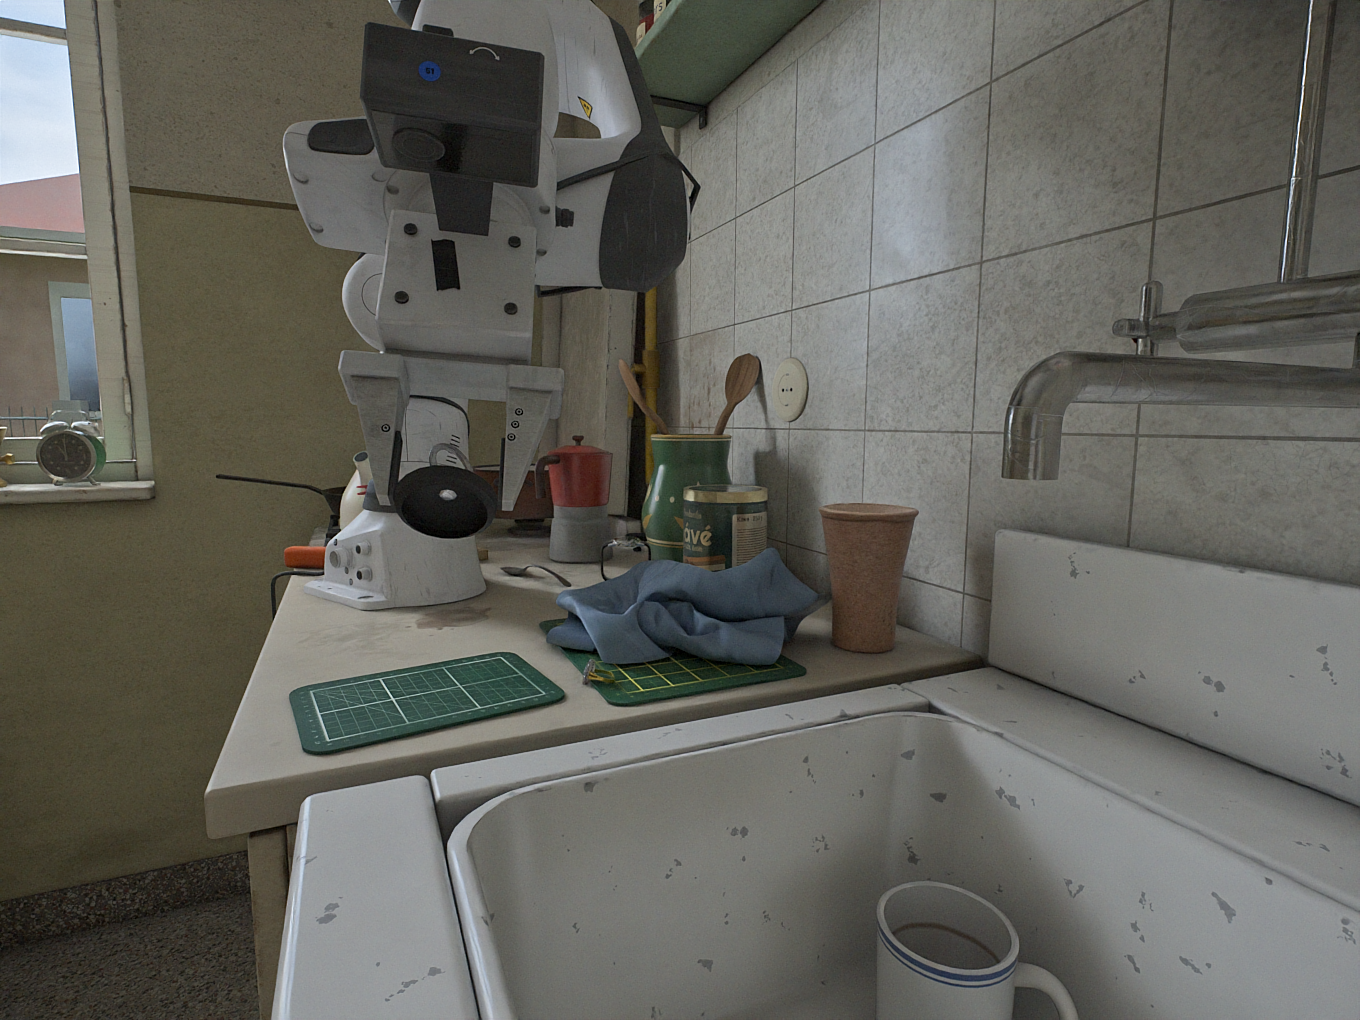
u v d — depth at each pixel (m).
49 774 1.434
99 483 1.453
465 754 0.460
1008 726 0.492
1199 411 0.473
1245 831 0.366
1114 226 0.519
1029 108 0.579
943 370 0.676
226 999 1.308
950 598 0.681
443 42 0.268
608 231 0.460
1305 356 0.419
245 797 0.410
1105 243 0.526
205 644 1.520
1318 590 0.399
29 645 1.398
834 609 0.665
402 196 0.359
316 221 0.370
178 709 1.513
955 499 0.670
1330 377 0.301
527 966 0.406
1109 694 0.513
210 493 1.493
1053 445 0.236
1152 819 0.382
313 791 0.425
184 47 1.393
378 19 1.522
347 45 1.504
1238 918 0.342
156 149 1.393
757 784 0.466
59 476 1.410
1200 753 0.453
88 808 1.467
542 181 0.365
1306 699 0.406
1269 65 0.429
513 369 0.330
